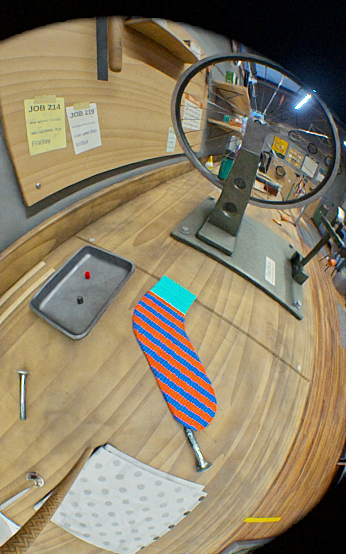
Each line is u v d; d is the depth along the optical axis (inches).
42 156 7.98
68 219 13.35
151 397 8.23
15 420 7.17
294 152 78.49
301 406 6.27
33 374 8.78
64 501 4.46
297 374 7.72
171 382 8.45
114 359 9.40
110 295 11.53
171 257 13.52
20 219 10.43
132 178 16.84
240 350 9.33
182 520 3.49
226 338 9.84
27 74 2.42
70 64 3.04
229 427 6.82
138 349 9.69
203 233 13.40
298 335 9.41
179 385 8.33
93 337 10.09
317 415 23.50
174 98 7.69
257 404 7.27
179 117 9.51
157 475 5.63
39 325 10.45
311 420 23.55
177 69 6.44
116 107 8.38
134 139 12.70
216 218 13.53
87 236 14.98
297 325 9.91
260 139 5.96
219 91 14.98
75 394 8.31
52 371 8.95
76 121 7.50
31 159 7.56
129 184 16.78
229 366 8.85
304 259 10.90
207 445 6.43
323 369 32.49
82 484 5.26
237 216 11.91
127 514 4.09
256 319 10.45
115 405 8.03
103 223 16.06
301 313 9.82
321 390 28.28
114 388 8.53
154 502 4.54
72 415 7.67
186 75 4.81
